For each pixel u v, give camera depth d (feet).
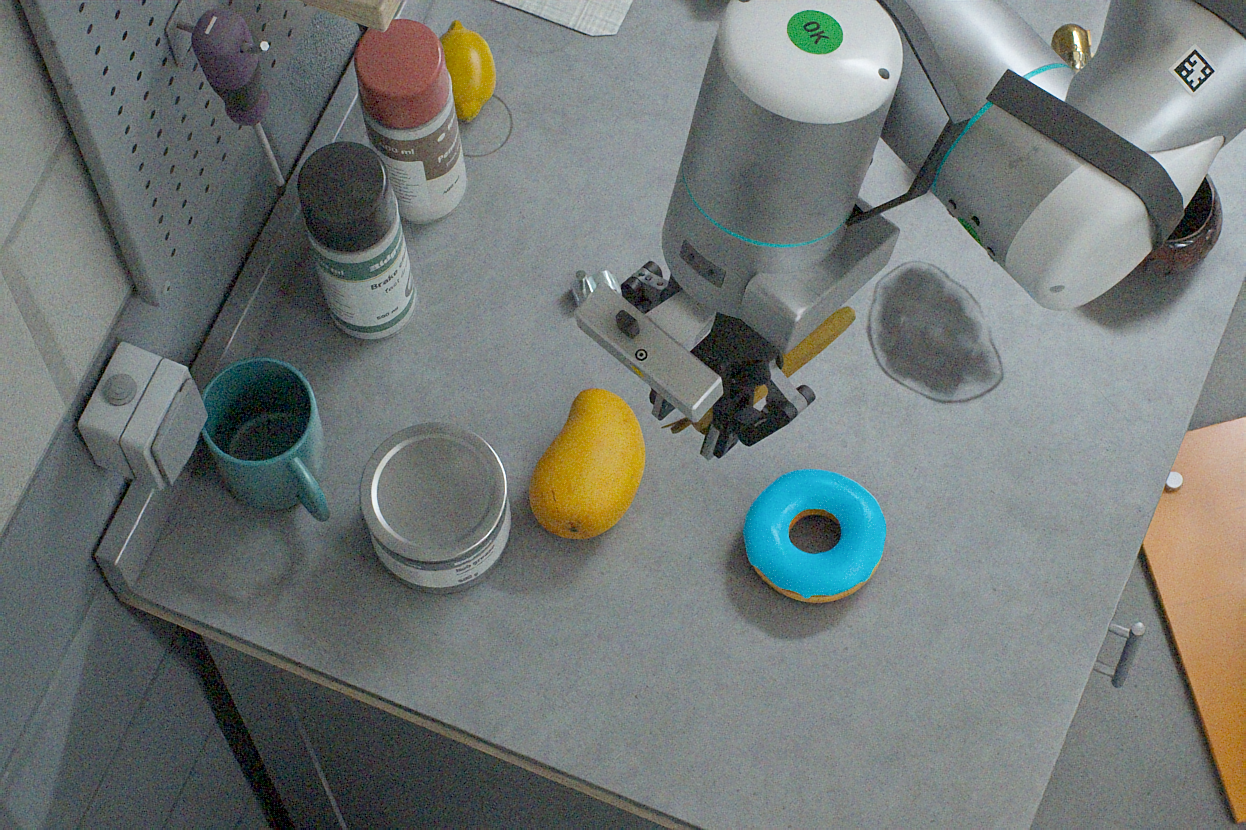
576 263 7.722
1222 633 10.367
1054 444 7.515
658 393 5.908
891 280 7.682
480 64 7.768
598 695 7.312
